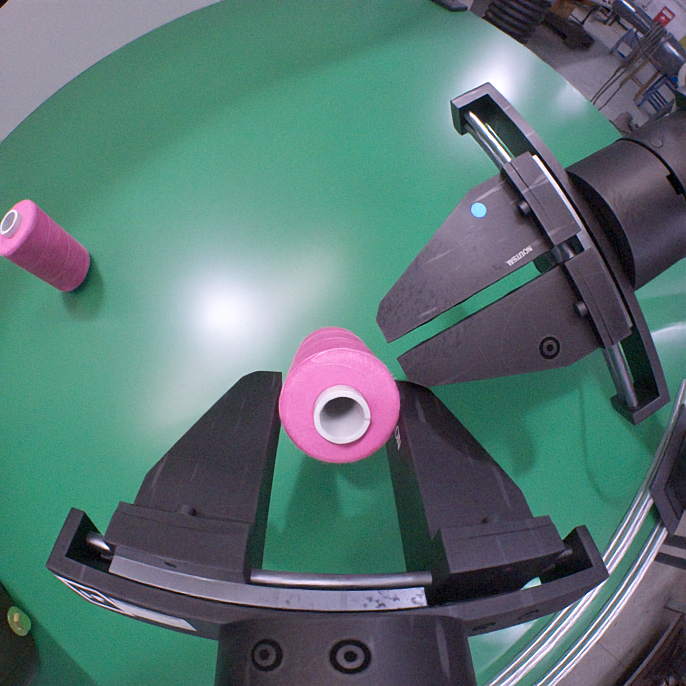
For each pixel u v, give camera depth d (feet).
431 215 0.915
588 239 0.324
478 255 0.372
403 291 0.409
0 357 0.650
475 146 1.001
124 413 0.708
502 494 0.294
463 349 0.393
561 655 0.748
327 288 0.833
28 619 0.466
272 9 1.036
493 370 0.385
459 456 0.337
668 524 0.810
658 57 2.314
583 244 0.327
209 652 0.621
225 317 0.785
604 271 0.322
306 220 0.855
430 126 0.986
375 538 0.752
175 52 0.913
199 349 0.763
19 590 0.515
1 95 0.536
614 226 0.279
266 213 0.843
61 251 0.581
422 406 0.406
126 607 0.168
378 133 0.944
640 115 5.997
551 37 5.924
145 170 0.812
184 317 0.769
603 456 0.888
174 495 0.251
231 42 0.955
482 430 0.835
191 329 0.768
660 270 0.286
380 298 0.850
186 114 0.864
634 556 0.856
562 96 1.219
